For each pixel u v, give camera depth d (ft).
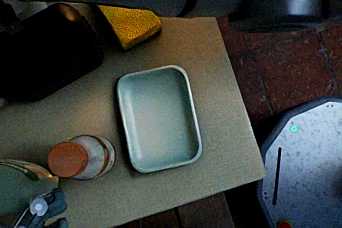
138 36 1.508
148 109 1.568
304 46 4.567
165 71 1.545
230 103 1.589
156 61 1.603
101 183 1.558
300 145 3.617
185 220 2.931
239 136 1.578
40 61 1.337
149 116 1.566
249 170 1.566
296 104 4.506
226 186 1.560
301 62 4.550
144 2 1.036
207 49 1.609
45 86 1.474
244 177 1.564
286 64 4.547
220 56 1.606
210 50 1.608
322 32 4.584
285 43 4.574
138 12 1.512
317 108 3.649
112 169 1.563
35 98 1.503
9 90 1.382
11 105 1.582
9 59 1.249
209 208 2.940
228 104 1.589
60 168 1.041
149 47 1.608
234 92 1.594
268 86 4.522
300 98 4.513
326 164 3.604
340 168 3.601
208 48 1.609
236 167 1.567
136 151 1.543
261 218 3.695
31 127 1.575
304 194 3.578
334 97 3.671
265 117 4.490
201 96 1.591
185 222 2.930
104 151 1.263
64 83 1.524
